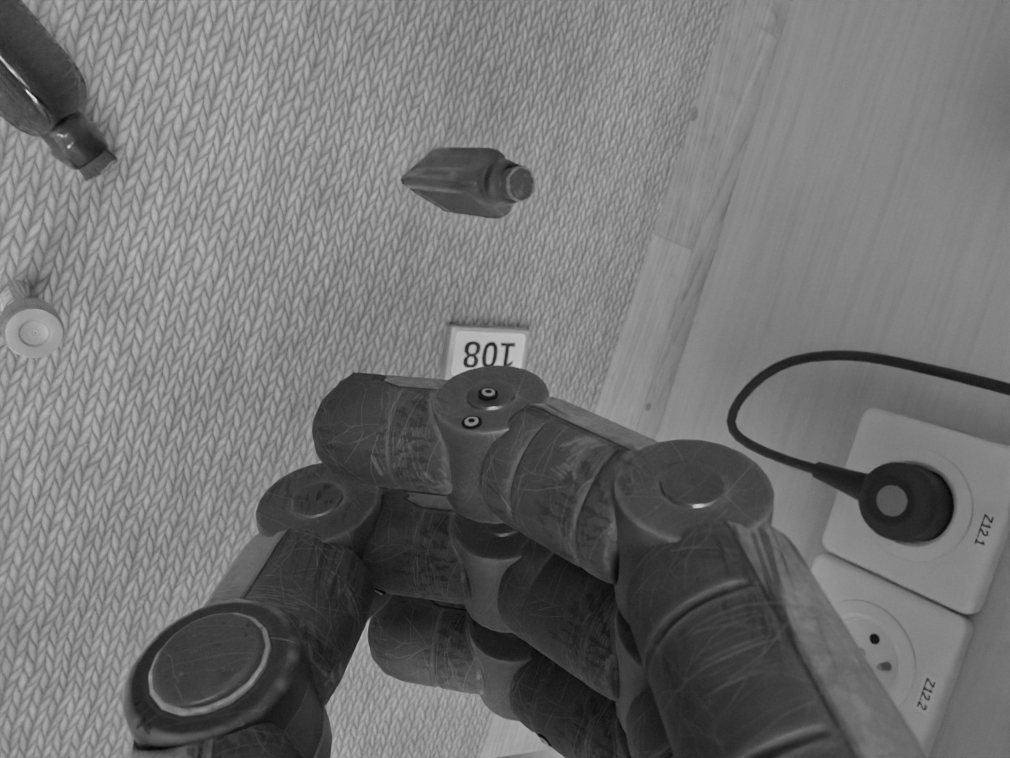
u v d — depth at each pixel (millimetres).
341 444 144
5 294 281
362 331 395
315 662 139
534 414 134
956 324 403
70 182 309
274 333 370
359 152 372
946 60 431
